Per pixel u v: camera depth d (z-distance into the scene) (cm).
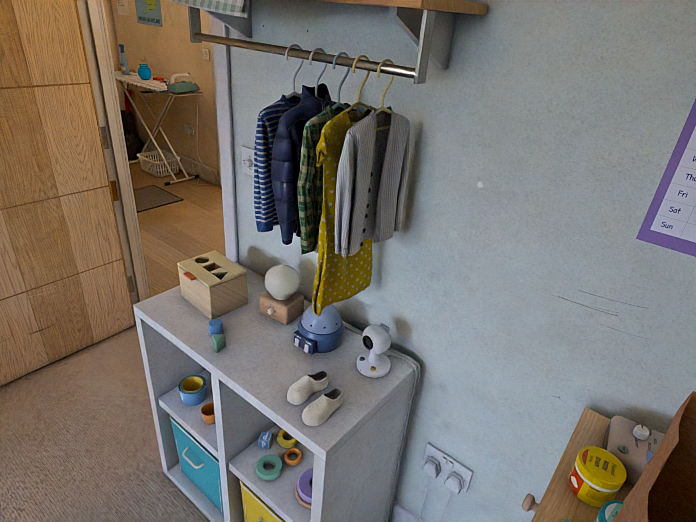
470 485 130.9
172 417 157.3
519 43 84.1
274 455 135.6
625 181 81.0
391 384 116.3
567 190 87.5
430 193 106.6
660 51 71.9
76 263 210.0
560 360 100.4
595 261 88.7
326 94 99.7
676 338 84.4
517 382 109.2
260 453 138.4
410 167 107.6
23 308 198.9
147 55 442.5
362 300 133.0
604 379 95.6
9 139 172.8
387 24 99.1
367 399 111.2
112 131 204.9
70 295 213.3
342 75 110.9
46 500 161.3
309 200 97.4
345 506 119.2
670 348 85.6
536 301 99.2
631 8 72.4
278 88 125.4
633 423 86.2
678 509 55.5
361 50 105.3
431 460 134.7
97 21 184.7
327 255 104.9
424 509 147.8
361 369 118.2
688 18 68.6
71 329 219.7
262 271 159.3
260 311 137.7
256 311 138.9
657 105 74.5
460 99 94.6
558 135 85.2
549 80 83.1
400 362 123.9
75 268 210.5
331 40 109.4
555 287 95.5
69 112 185.4
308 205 98.0
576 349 97.2
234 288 135.2
